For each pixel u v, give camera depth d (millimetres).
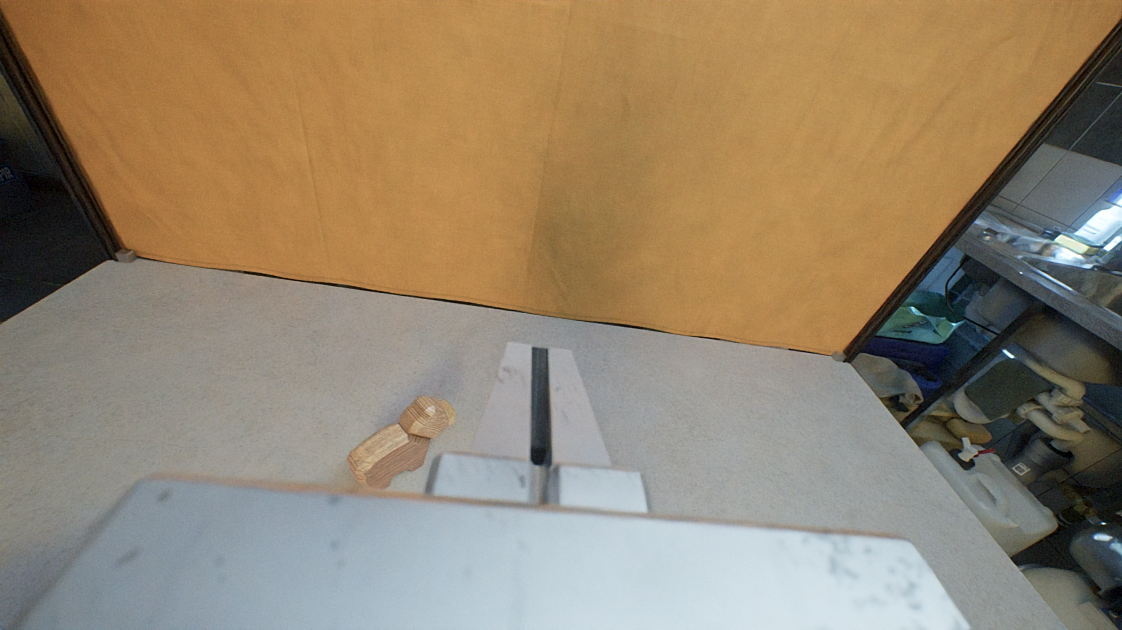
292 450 538
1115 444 1260
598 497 62
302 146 657
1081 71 593
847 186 702
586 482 64
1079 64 595
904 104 624
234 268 794
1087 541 1073
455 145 660
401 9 549
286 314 729
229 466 508
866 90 616
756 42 579
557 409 81
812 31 568
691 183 703
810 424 759
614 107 622
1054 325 1041
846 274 819
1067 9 557
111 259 752
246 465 513
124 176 679
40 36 563
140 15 549
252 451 528
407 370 680
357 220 737
